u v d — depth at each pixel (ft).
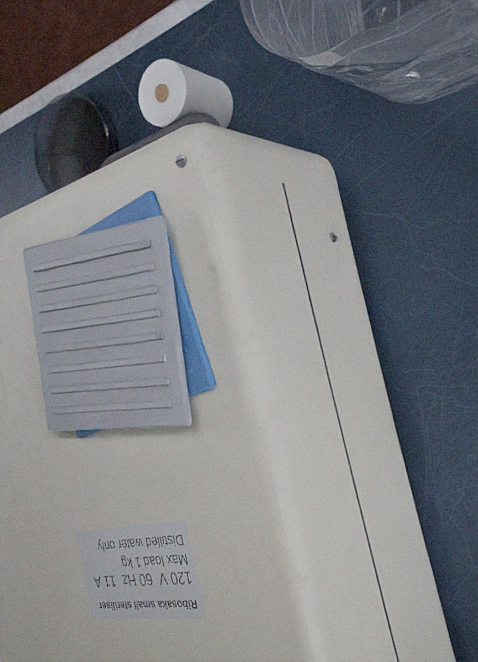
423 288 1.470
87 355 1.223
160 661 1.239
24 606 1.435
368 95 1.499
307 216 1.324
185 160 1.100
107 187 1.204
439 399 1.474
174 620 1.212
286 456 1.088
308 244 1.302
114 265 1.166
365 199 1.523
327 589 1.096
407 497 1.425
